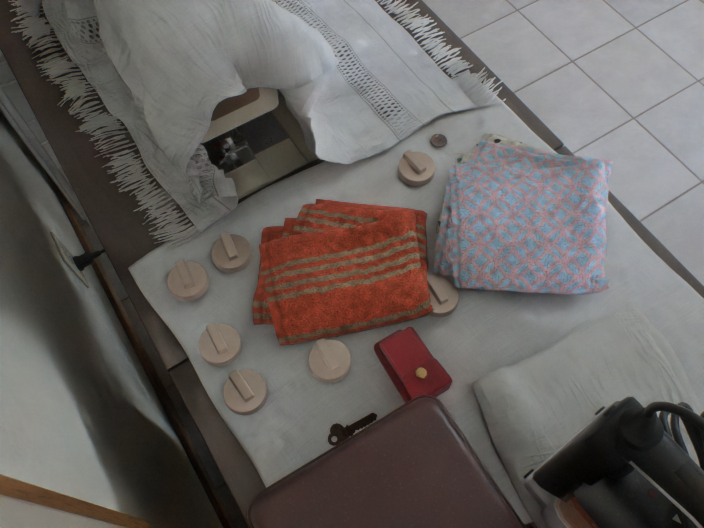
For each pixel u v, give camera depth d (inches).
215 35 21.84
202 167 27.54
